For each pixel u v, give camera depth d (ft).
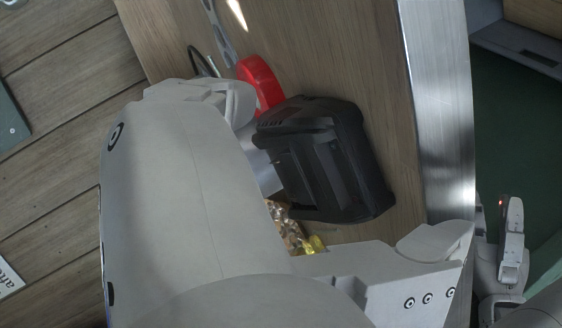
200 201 0.316
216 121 0.415
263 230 0.321
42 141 2.767
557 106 2.666
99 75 2.754
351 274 0.377
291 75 1.312
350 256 0.407
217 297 0.230
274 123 1.137
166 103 0.436
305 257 0.397
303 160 1.088
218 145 0.372
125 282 0.284
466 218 1.035
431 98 0.801
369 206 1.046
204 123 0.402
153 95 0.507
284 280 0.250
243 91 0.691
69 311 3.452
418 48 0.736
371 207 1.048
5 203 2.819
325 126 1.007
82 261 3.303
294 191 1.173
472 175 0.967
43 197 2.938
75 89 2.721
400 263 0.403
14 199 2.839
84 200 3.096
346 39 0.900
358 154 1.019
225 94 0.660
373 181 1.040
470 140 0.907
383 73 0.836
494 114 2.793
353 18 0.830
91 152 2.963
